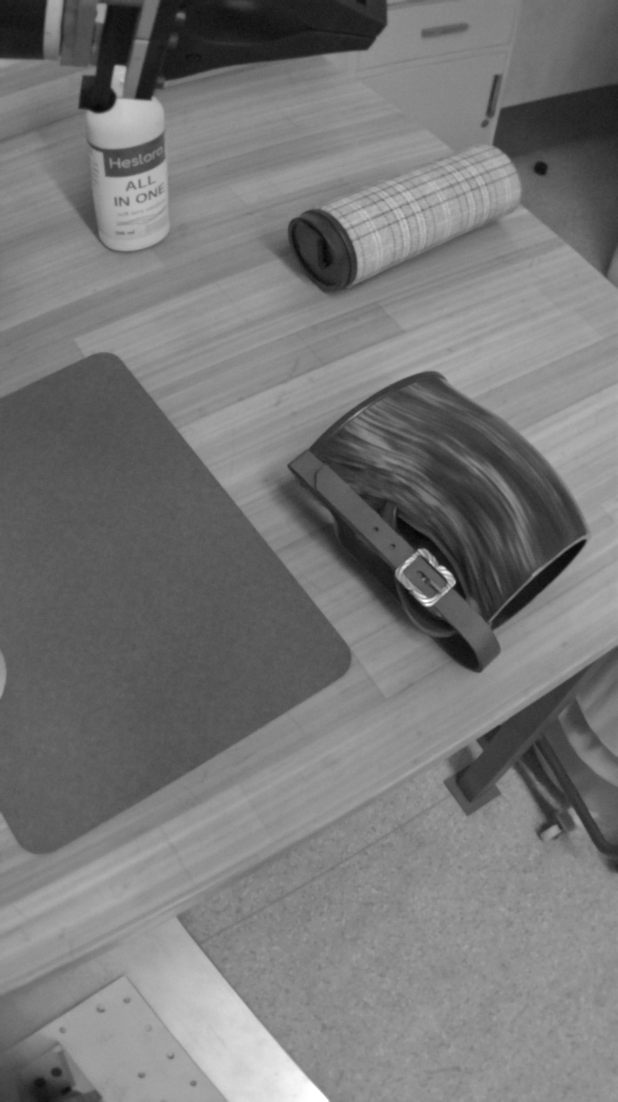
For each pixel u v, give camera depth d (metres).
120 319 0.666
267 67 0.885
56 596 0.541
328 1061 1.160
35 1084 0.710
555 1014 1.196
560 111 2.194
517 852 1.330
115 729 0.500
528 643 0.539
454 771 1.397
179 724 0.503
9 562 0.552
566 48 1.978
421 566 0.499
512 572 0.489
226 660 0.524
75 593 0.543
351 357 0.652
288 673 0.521
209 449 0.604
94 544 0.561
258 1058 0.757
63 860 0.462
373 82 1.464
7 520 0.568
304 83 0.867
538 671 0.529
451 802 1.371
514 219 0.753
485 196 0.685
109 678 0.515
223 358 0.647
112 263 0.699
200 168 0.773
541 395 0.642
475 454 0.515
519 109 2.097
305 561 0.562
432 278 0.703
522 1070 1.151
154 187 0.657
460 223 0.686
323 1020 1.193
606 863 1.320
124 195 0.650
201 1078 0.736
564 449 0.617
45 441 0.601
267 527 0.574
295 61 0.895
